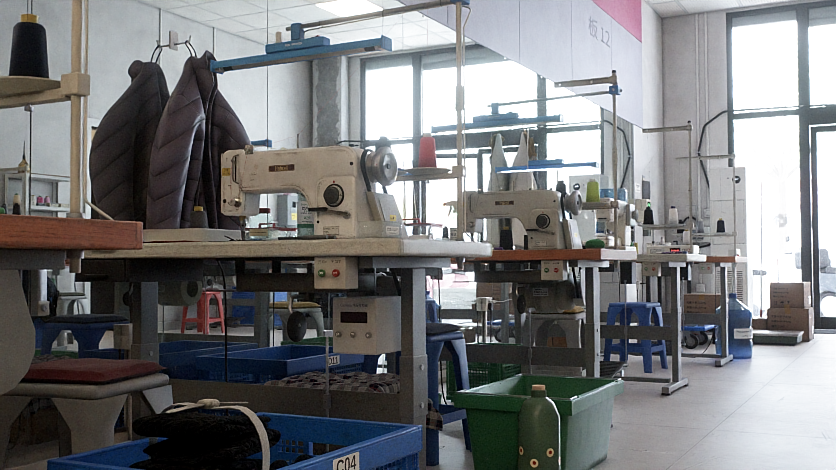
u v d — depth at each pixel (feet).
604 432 10.864
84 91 4.489
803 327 28.155
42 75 4.626
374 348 7.801
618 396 16.454
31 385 6.497
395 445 6.126
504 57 21.671
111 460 5.687
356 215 7.988
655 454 11.352
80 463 5.249
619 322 23.345
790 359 22.857
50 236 4.053
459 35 8.647
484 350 13.643
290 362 11.080
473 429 10.056
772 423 13.555
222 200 8.694
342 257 7.347
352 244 7.259
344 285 7.332
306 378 10.605
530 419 8.993
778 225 34.177
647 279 32.512
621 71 30.697
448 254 7.819
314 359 11.529
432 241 7.559
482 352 13.657
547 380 11.566
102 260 8.490
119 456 5.745
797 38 34.030
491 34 20.992
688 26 35.707
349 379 10.557
